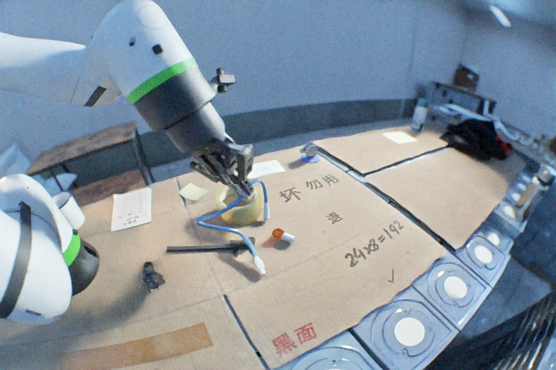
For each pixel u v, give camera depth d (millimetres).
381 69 3207
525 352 278
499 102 3770
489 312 1021
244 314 321
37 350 170
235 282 371
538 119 2999
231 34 1973
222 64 2156
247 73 2357
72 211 415
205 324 300
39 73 161
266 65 2395
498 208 544
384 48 2958
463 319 287
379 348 273
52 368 157
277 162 705
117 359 218
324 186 611
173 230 464
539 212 1114
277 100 2764
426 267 390
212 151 311
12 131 1231
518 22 2286
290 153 758
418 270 386
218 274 382
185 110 244
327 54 2640
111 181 1413
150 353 242
